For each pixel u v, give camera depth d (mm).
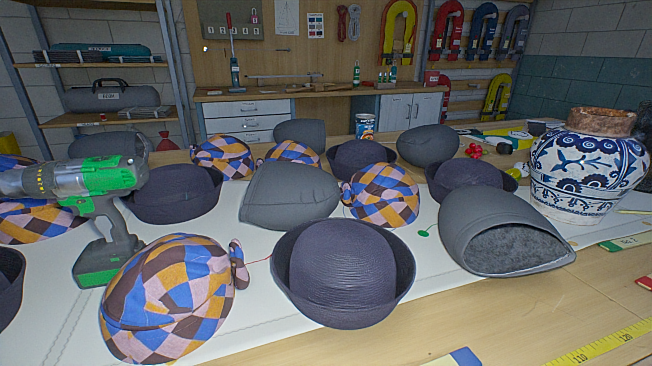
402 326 449
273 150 884
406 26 2798
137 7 1986
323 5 2583
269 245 627
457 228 516
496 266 571
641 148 622
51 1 1757
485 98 3631
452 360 395
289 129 1052
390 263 455
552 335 438
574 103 3092
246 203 611
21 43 2060
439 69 3252
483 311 476
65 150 2398
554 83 3250
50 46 2116
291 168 656
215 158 901
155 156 1121
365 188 691
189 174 717
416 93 2625
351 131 3108
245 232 670
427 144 943
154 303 374
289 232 556
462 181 740
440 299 498
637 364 400
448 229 539
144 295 377
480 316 468
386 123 2646
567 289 522
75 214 475
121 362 394
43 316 459
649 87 2542
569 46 3069
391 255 468
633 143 624
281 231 675
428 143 944
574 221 707
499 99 3674
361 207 702
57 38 2112
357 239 475
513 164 1084
